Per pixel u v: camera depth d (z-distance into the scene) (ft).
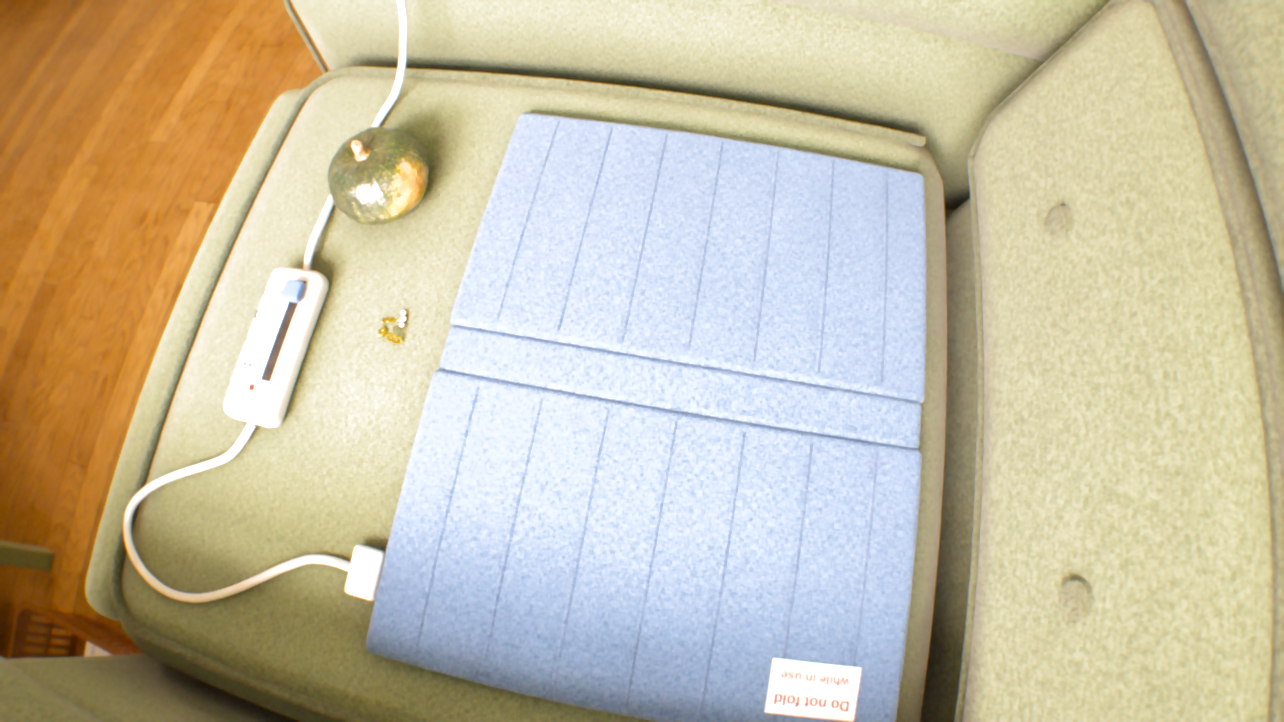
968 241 1.597
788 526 1.133
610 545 1.119
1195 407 0.690
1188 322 0.729
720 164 1.414
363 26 1.587
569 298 1.292
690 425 1.200
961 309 1.567
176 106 3.598
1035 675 0.822
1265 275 0.665
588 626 1.067
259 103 3.569
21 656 2.007
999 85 1.418
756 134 1.495
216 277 1.373
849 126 1.523
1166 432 0.724
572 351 1.253
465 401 1.213
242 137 3.469
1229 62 0.711
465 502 1.143
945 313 1.400
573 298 1.292
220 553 1.127
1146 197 0.833
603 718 1.043
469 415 1.201
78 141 3.533
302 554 1.135
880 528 1.130
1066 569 0.835
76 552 2.540
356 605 1.104
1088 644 0.748
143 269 3.137
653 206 1.371
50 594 2.447
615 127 1.451
